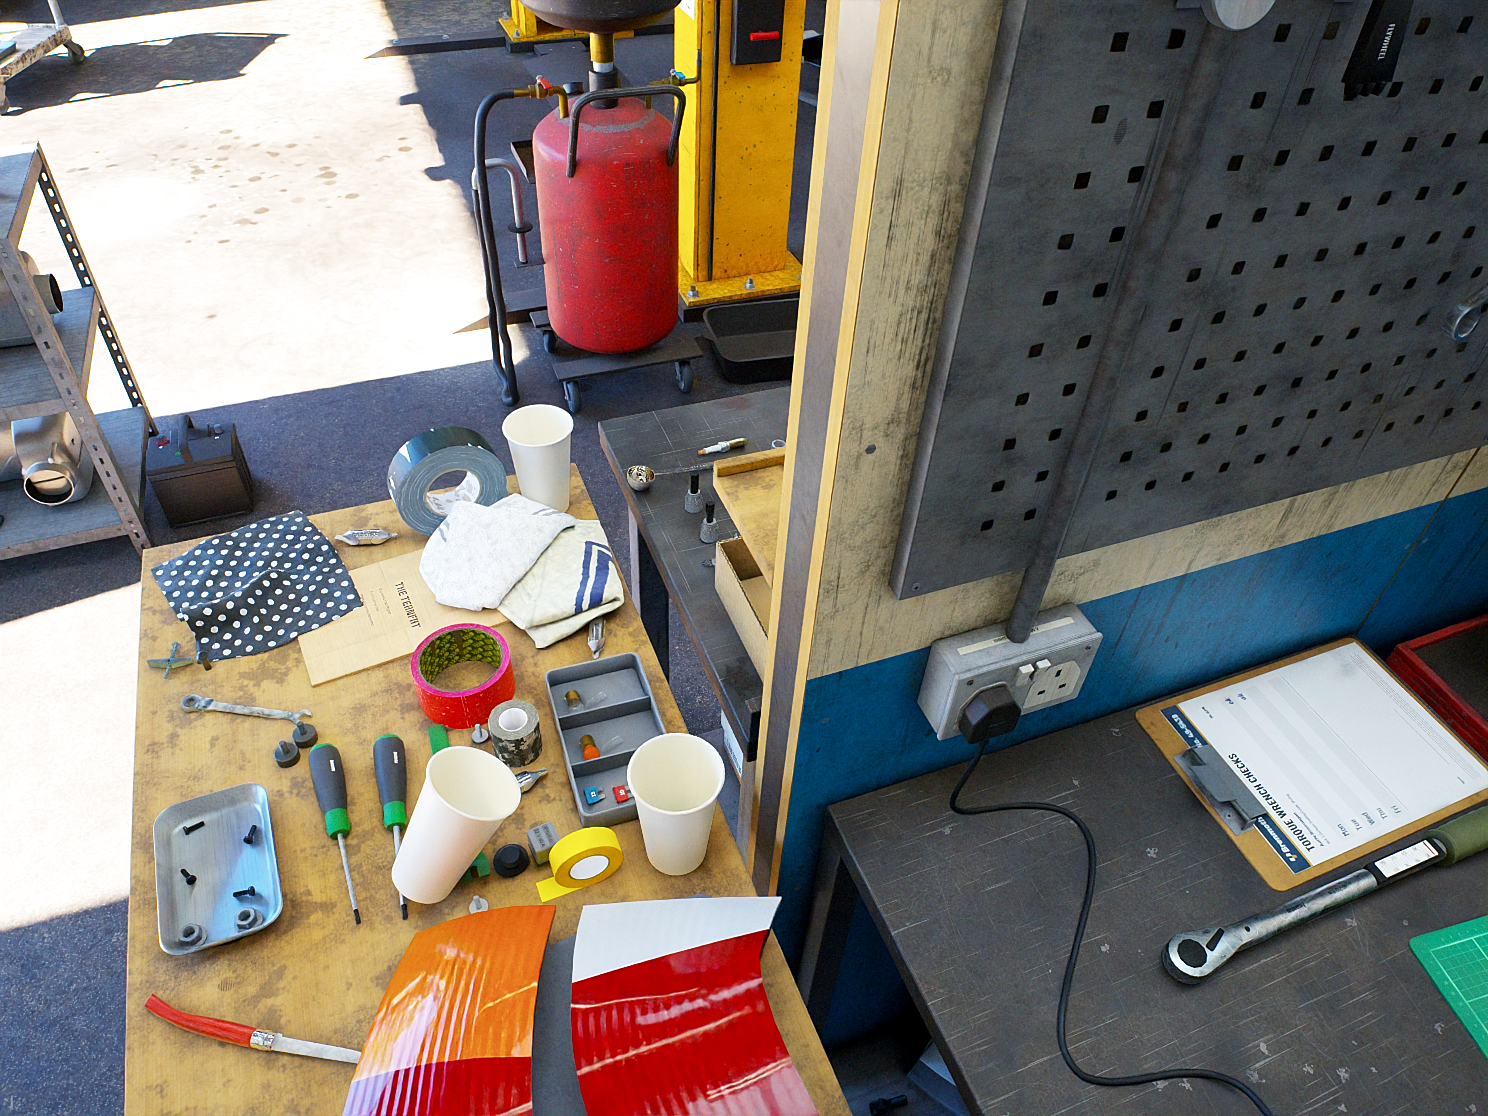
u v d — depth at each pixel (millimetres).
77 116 4448
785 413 1498
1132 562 912
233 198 3900
